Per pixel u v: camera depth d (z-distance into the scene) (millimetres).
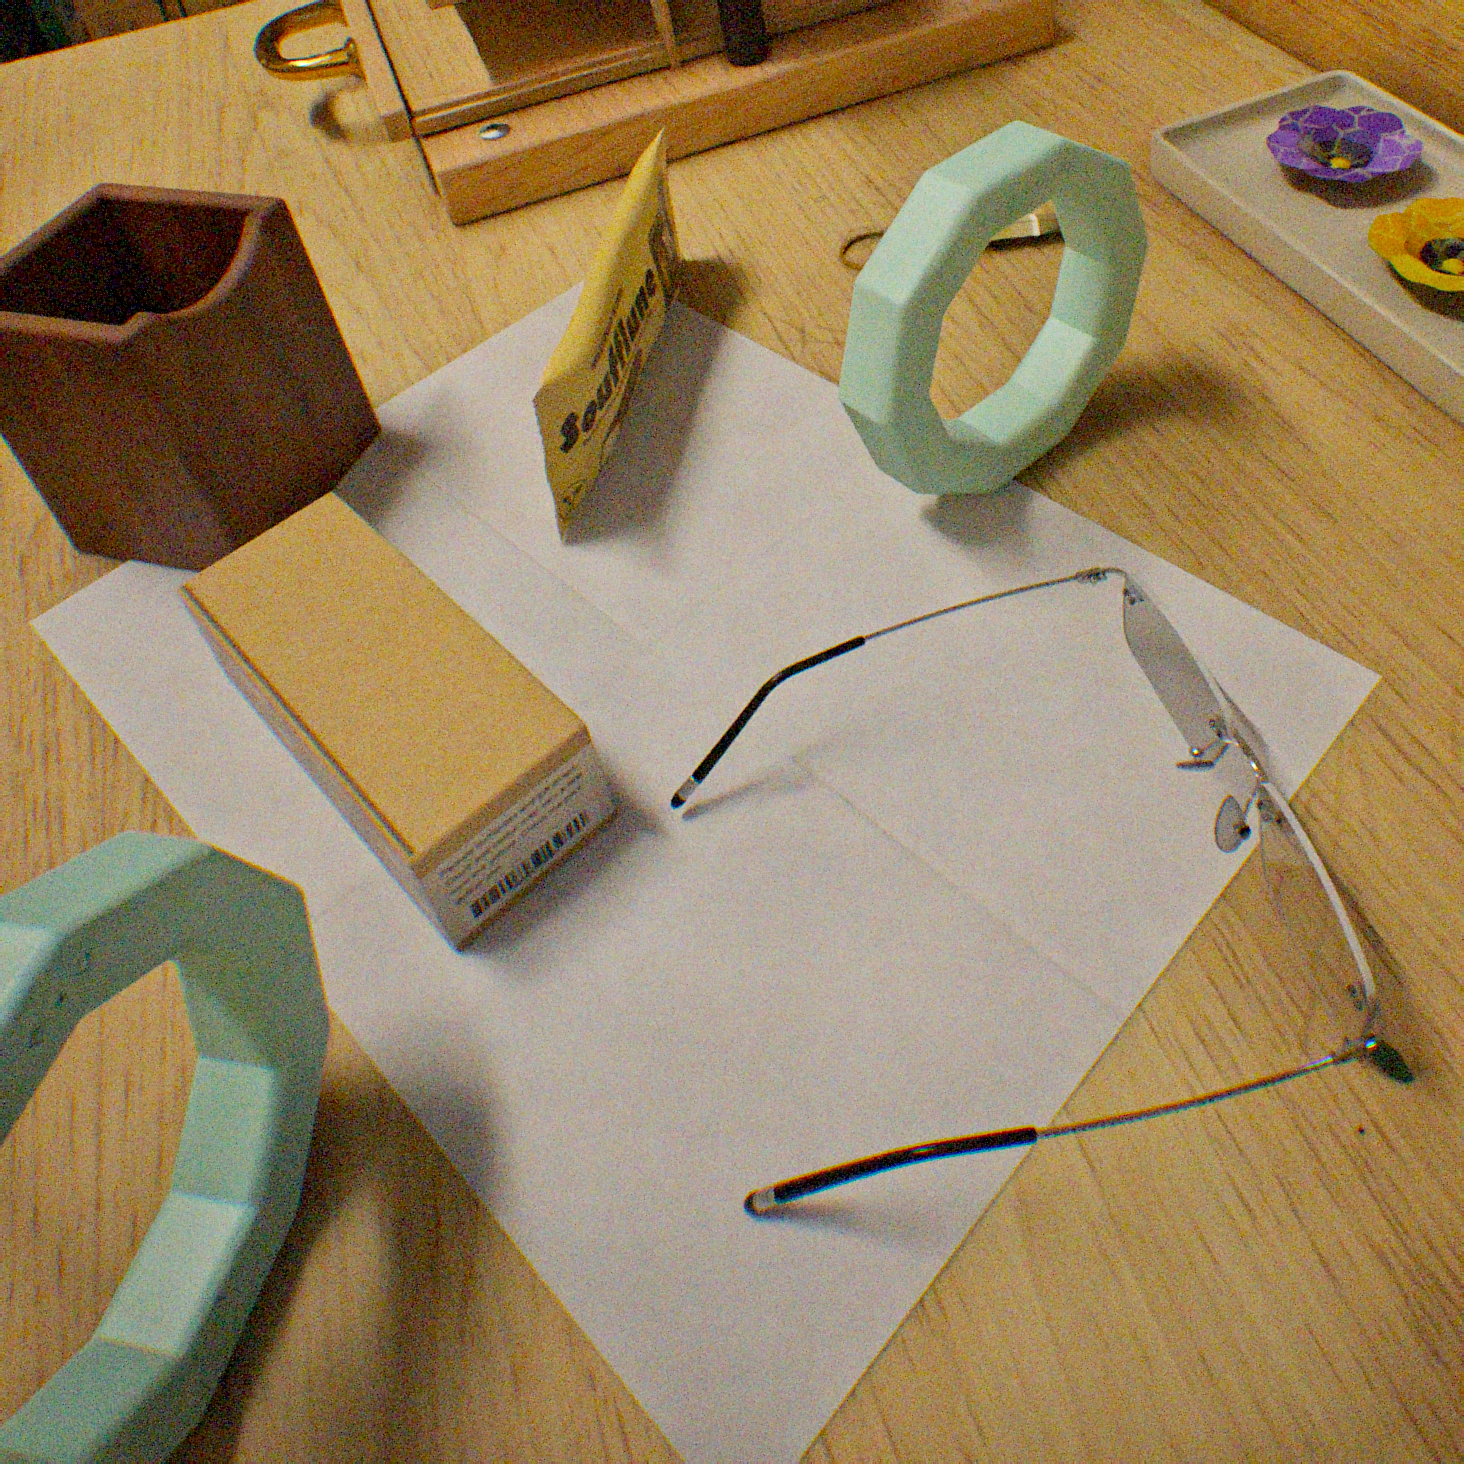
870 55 648
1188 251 540
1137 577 372
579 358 433
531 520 458
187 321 408
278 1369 275
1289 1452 249
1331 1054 278
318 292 462
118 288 468
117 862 255
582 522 455
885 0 673
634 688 399
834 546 435
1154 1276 272
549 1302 279
